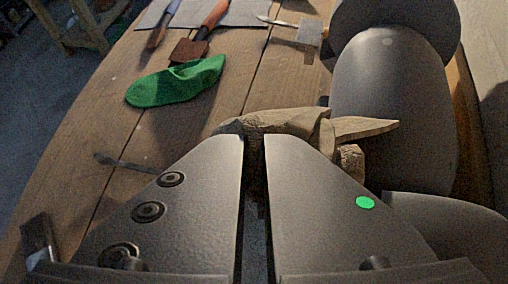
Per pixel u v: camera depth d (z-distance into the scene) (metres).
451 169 0.165
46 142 1.432
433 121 0.166
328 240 0.051
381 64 0.200
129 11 2.035
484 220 0.101
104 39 1.608
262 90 0.418
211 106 0.405
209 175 0.074
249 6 0.533
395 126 0.154
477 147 0.249
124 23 1.900
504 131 0.228
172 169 0.077
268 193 0.067
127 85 0.434
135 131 0.387
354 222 0.056
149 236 0.051
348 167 0.105
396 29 0.220
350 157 0.108
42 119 1.523
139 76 0.443
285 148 0.091
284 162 0.082
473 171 0.243
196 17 0.520
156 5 0.553
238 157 0.084
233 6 0.535
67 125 0.398
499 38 0.246
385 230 0.053
